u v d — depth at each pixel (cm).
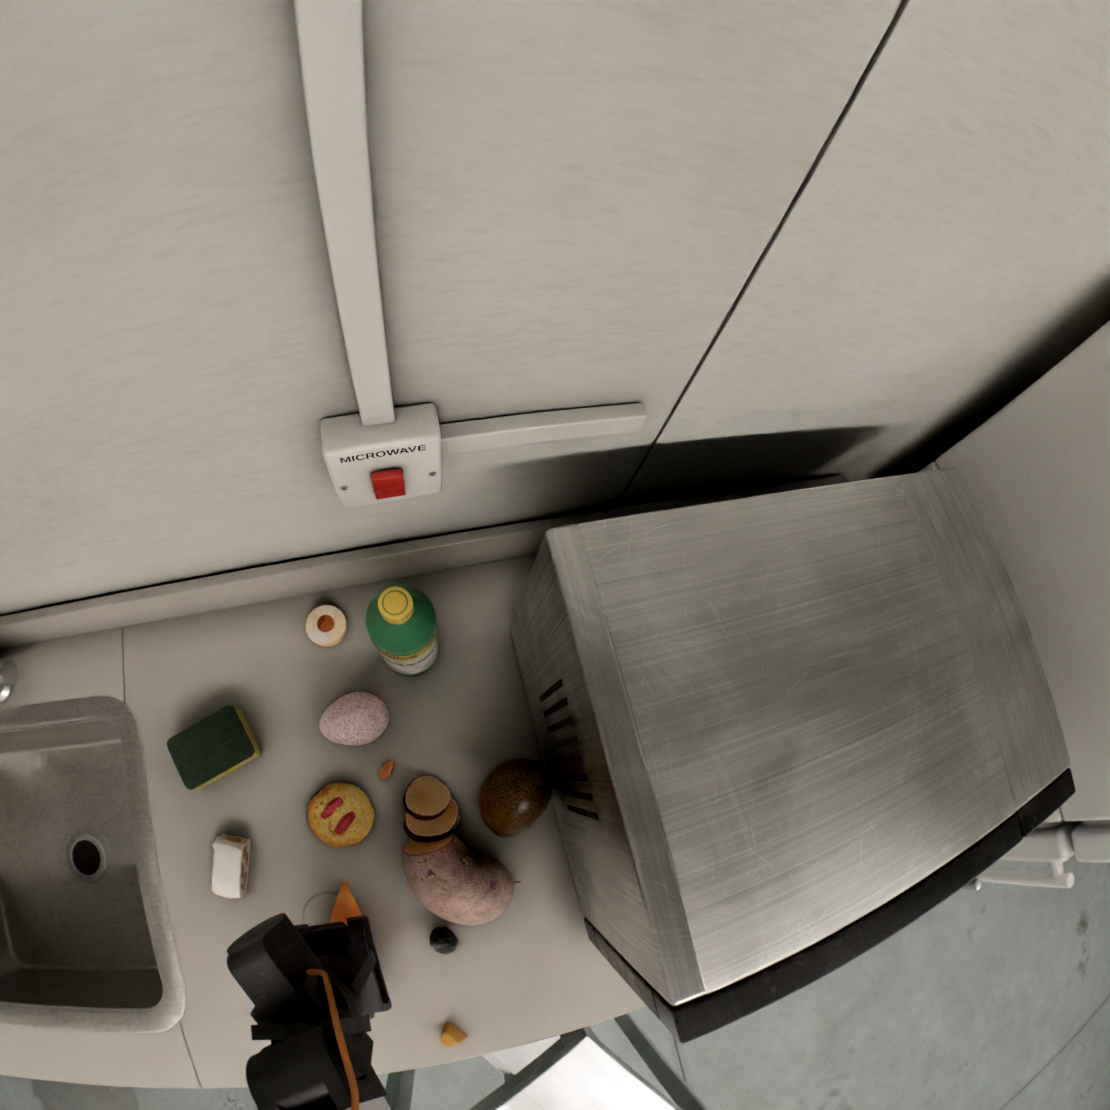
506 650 65.8
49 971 50.6
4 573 41.8
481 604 67.4
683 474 62.8
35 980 46.1
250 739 54.9
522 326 34.4
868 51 18.0
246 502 45.0
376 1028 46.8
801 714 37.8
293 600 63.8
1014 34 15.5
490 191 24.2
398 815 56.7
